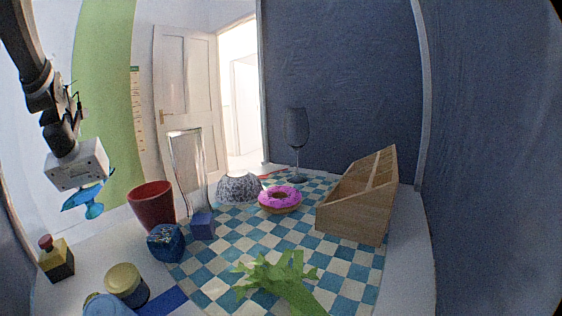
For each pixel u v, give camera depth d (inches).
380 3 13.48
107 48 26.69
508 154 2.46
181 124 68.44
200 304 6.82
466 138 6.33
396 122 17.50
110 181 34.38
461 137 7.11
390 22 13.90
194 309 6.48
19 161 15.00
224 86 135.94
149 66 54.74
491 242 2.63
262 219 14.68
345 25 17.11
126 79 34.13
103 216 32.30
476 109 4.87
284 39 22.57
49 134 4.70
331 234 11.98
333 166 24.07
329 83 21.15
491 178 3.52
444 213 8.43
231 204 17.06
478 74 4.07
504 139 2.71
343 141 22.14
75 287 4.68
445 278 5.04
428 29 10.29
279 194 17.31
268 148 29.27
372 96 18.22
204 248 11.16
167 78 59.46
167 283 7.81
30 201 18.70
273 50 24.08
